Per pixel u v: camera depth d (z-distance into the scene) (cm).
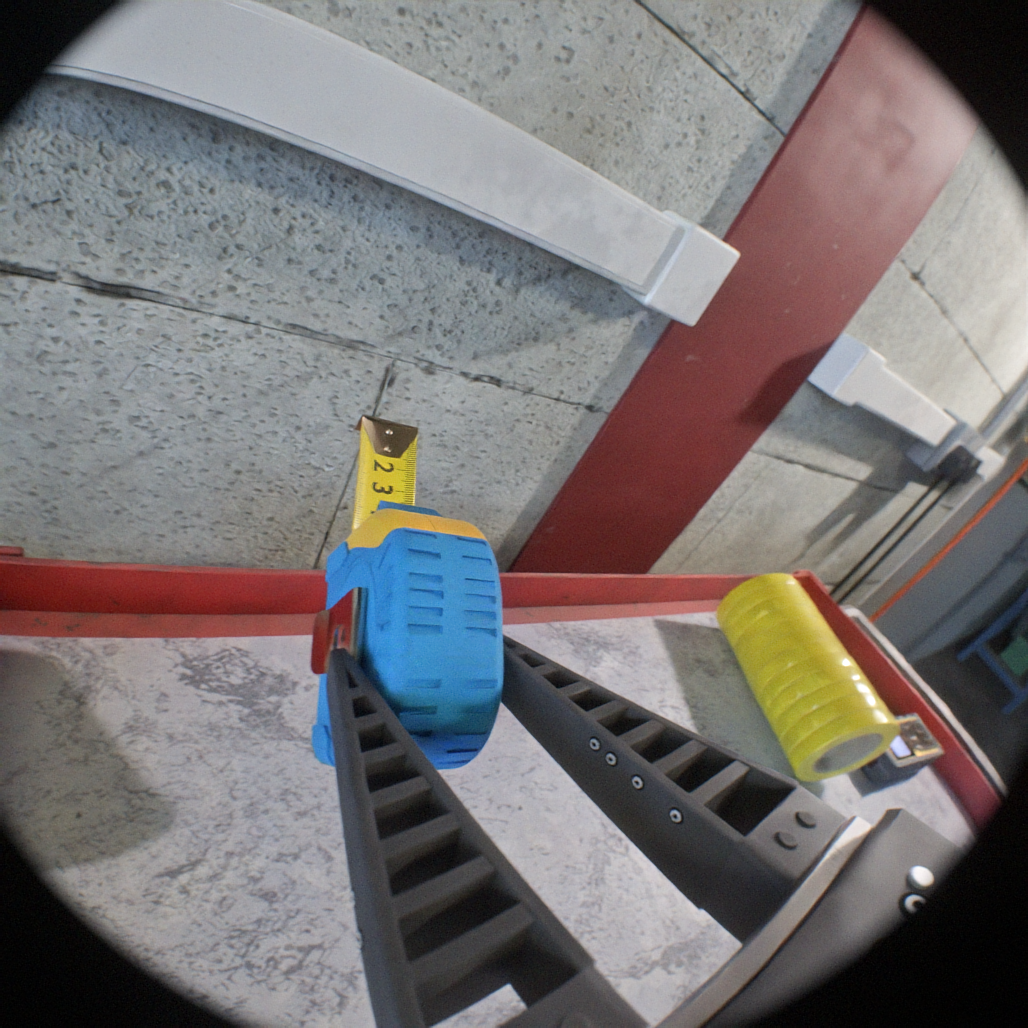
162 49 16.1
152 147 20.3
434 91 20.7
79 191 20.1
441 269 29.1
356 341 30.0
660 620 41.9
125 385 26.4
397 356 31.6
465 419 36.8
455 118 21.6
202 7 15.7
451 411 35.9
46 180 19.2
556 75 24.4
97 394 26.1
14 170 18.3
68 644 20.5
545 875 22.1
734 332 40.2
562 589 36.4
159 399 27.7
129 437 28.4
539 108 25.2
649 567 60.5
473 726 13.5
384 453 22.0
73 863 14.7
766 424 50.4
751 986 6.0
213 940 15.1
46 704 18.3
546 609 36.9
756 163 31.7
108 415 27.1
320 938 16.7
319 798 20.7
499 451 40.2
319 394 31.3
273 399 30.4
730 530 64.3
